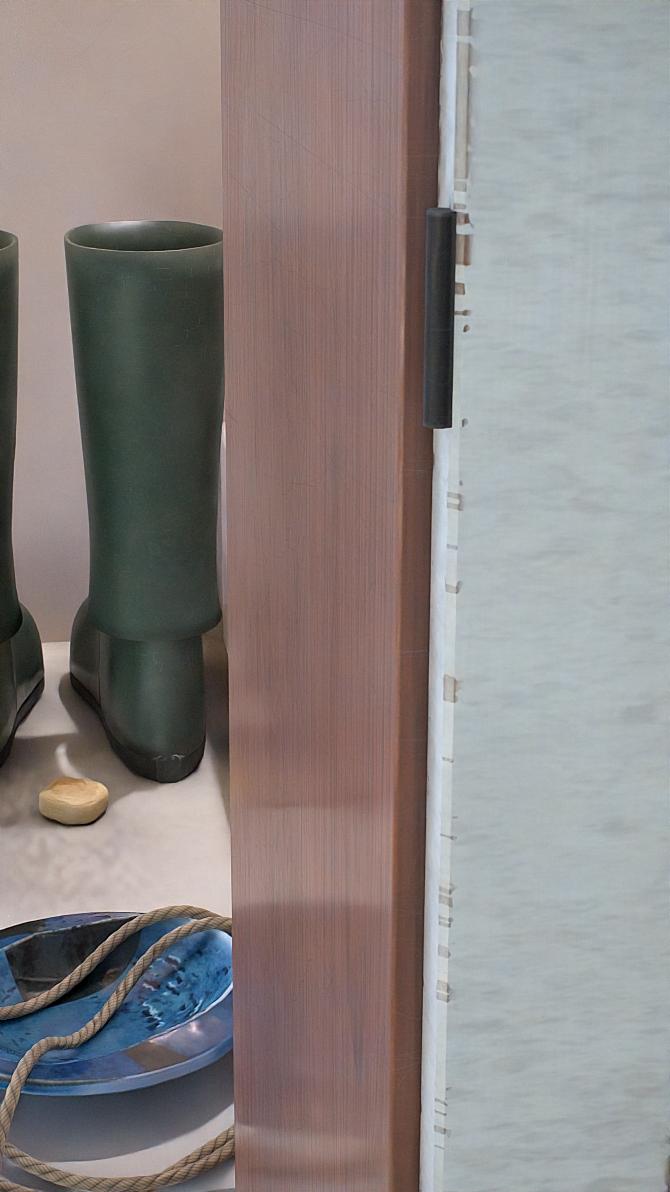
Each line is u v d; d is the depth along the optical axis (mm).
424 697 534
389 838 551
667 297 489
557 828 527
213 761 1529
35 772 1510
